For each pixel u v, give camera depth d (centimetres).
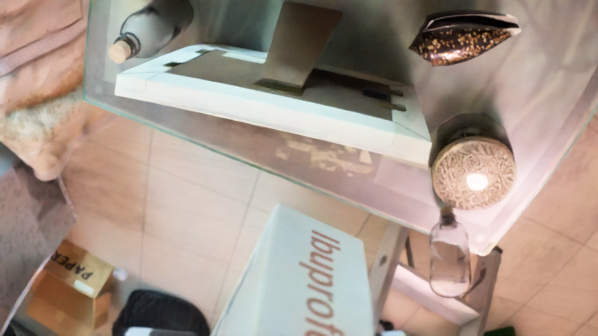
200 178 157.1
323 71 35.4
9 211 140.3
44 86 97.7
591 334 169.7
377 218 151.3
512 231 142.4
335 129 25.1
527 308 165.1
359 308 8.3
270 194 154.7
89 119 121.6
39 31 85.1
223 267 186.0
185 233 177.6
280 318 7.1
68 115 107.3
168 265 194.4
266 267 8.2
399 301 176.4
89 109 117.8
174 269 195.2
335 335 7.3
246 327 7.2
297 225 10.3
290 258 8.9
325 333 7.2
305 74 29.3
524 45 33.4
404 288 127.1
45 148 101.5
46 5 83.0
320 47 31.3
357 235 158.4
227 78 28.6
